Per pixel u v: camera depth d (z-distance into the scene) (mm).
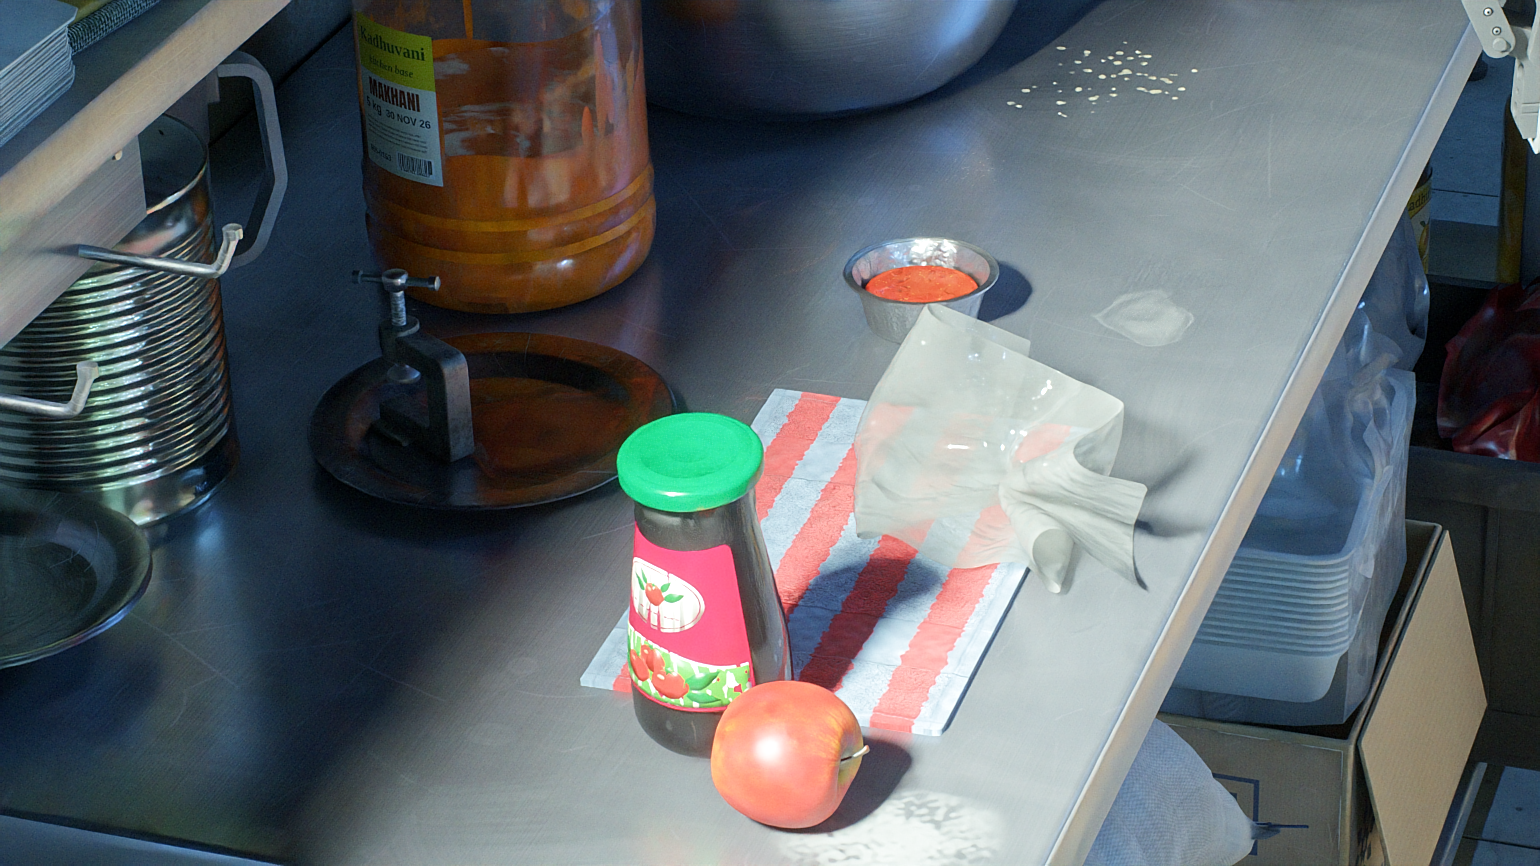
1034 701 1912
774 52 2421
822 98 2453
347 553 2055
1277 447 2174
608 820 1836
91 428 2049
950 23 2452
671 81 2460
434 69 2340
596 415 2172
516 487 2105
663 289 2306
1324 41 2586
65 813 1855
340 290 2318
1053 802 1837
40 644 1920
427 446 2138
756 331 2256
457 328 2271
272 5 1722
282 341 2264
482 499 2072
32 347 2024
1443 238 3757
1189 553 2028
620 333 2259
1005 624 1974
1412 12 2623
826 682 1925
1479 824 3307
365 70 2245
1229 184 2403
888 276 2268
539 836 1827
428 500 2072
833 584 2005
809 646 1954
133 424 2056
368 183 2286
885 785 1854
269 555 2056
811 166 2444
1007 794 1844
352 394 2179
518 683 1941
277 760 1889
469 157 2227
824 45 2420
